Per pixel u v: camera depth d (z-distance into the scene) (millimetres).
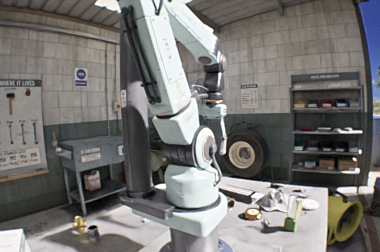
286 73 2994
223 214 365
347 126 2529
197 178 331
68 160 2220
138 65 279
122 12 246
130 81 359
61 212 2174
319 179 2810
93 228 530
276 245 456
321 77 2678
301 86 2882
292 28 2846
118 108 3147
